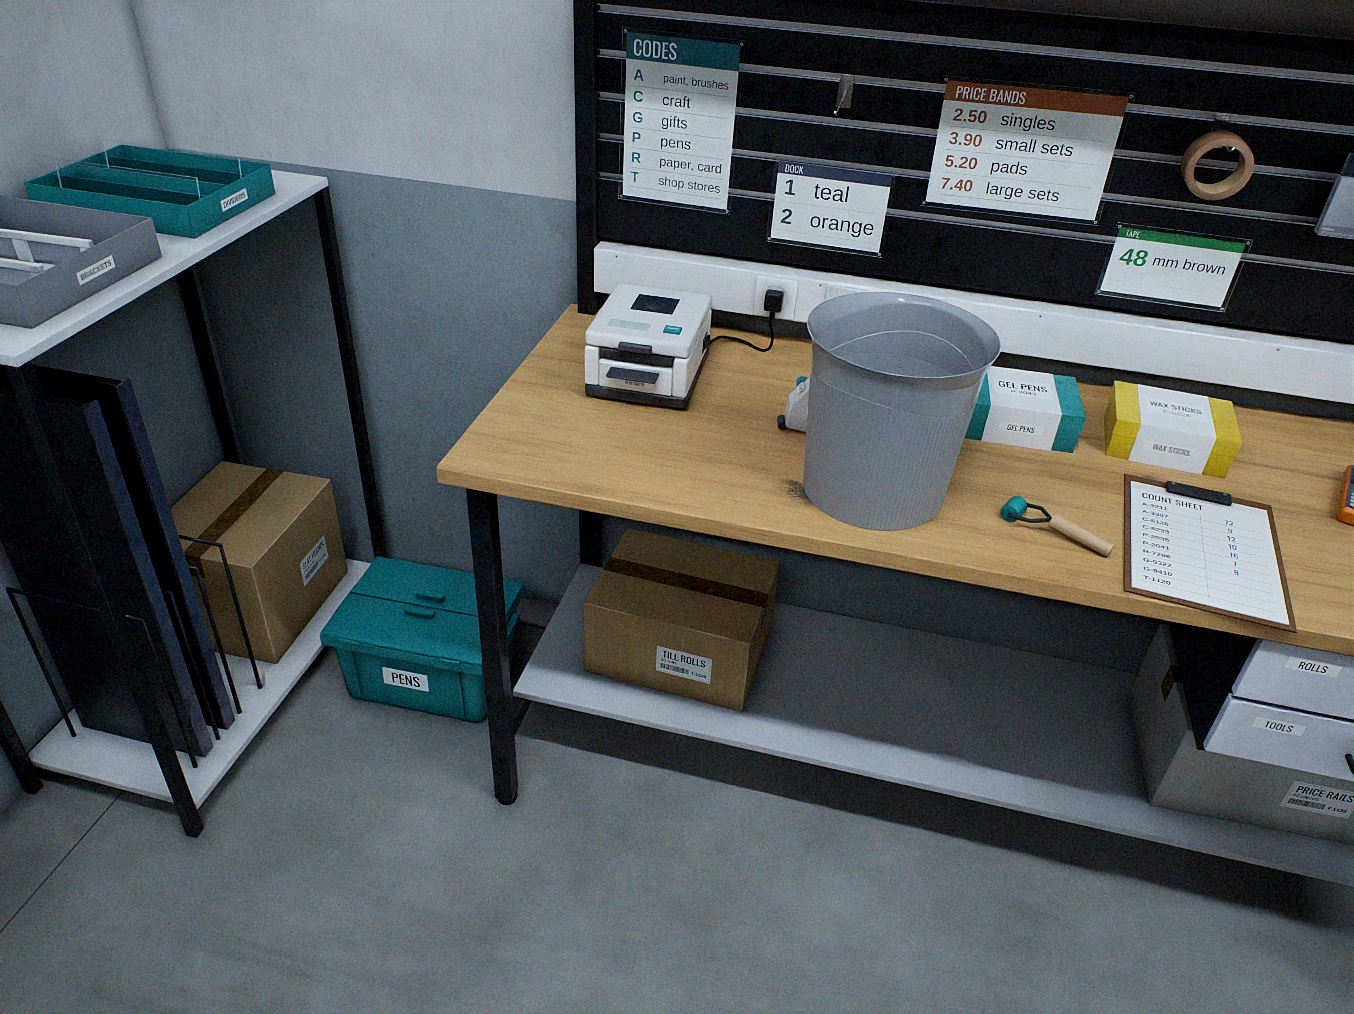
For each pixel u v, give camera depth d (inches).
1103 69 65.17
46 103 75.23
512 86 77.32
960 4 65.62
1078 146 68.05
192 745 84.39
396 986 72.97
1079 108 66.75
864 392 55.78
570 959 75.21
